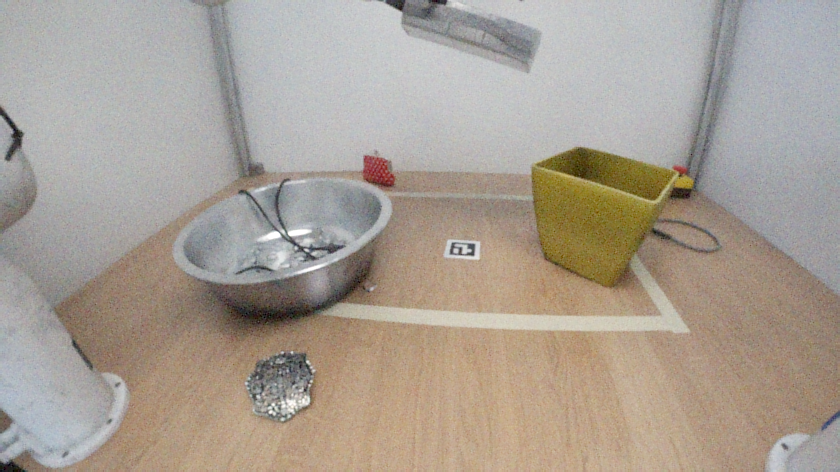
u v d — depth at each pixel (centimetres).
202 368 35.8
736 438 24.2
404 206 75.9
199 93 79.3
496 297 47.3
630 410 29.4
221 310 45.5
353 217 61.4
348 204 61.5
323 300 43.0
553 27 73.4
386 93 87.6
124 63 55.0
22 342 19.7
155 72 63.6
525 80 81.1
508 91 83.1
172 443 26.8
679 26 66.9
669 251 55.4
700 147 77.3
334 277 41.9
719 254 53.4
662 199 38.3
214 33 79.5
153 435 27.2
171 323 42.5
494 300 46.7
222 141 91.6
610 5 68.1
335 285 43.0
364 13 77.6
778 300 40.4
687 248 55.9
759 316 38.2
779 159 53.0
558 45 75.3
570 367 35.4
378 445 28.5
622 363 34.9
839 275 39.3
